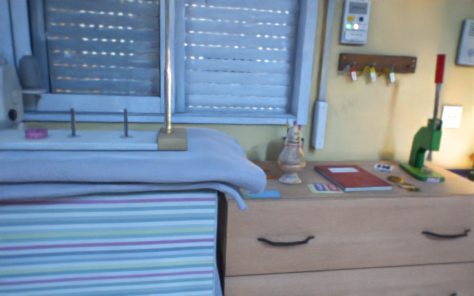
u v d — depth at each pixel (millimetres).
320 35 1316
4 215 697
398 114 1447
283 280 1072
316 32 1311
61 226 722
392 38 1366
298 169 1118
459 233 1142
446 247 1147
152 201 741
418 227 1109
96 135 815
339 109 1399
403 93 1429
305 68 1324
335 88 1375
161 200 744
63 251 735
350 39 1307
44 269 737
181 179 687
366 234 1083
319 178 1202
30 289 741
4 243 709
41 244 723
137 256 764
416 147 1309
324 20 1305
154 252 768
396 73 1403
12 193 648
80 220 725
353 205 1050
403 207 1082
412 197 1085
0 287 729
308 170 1279
